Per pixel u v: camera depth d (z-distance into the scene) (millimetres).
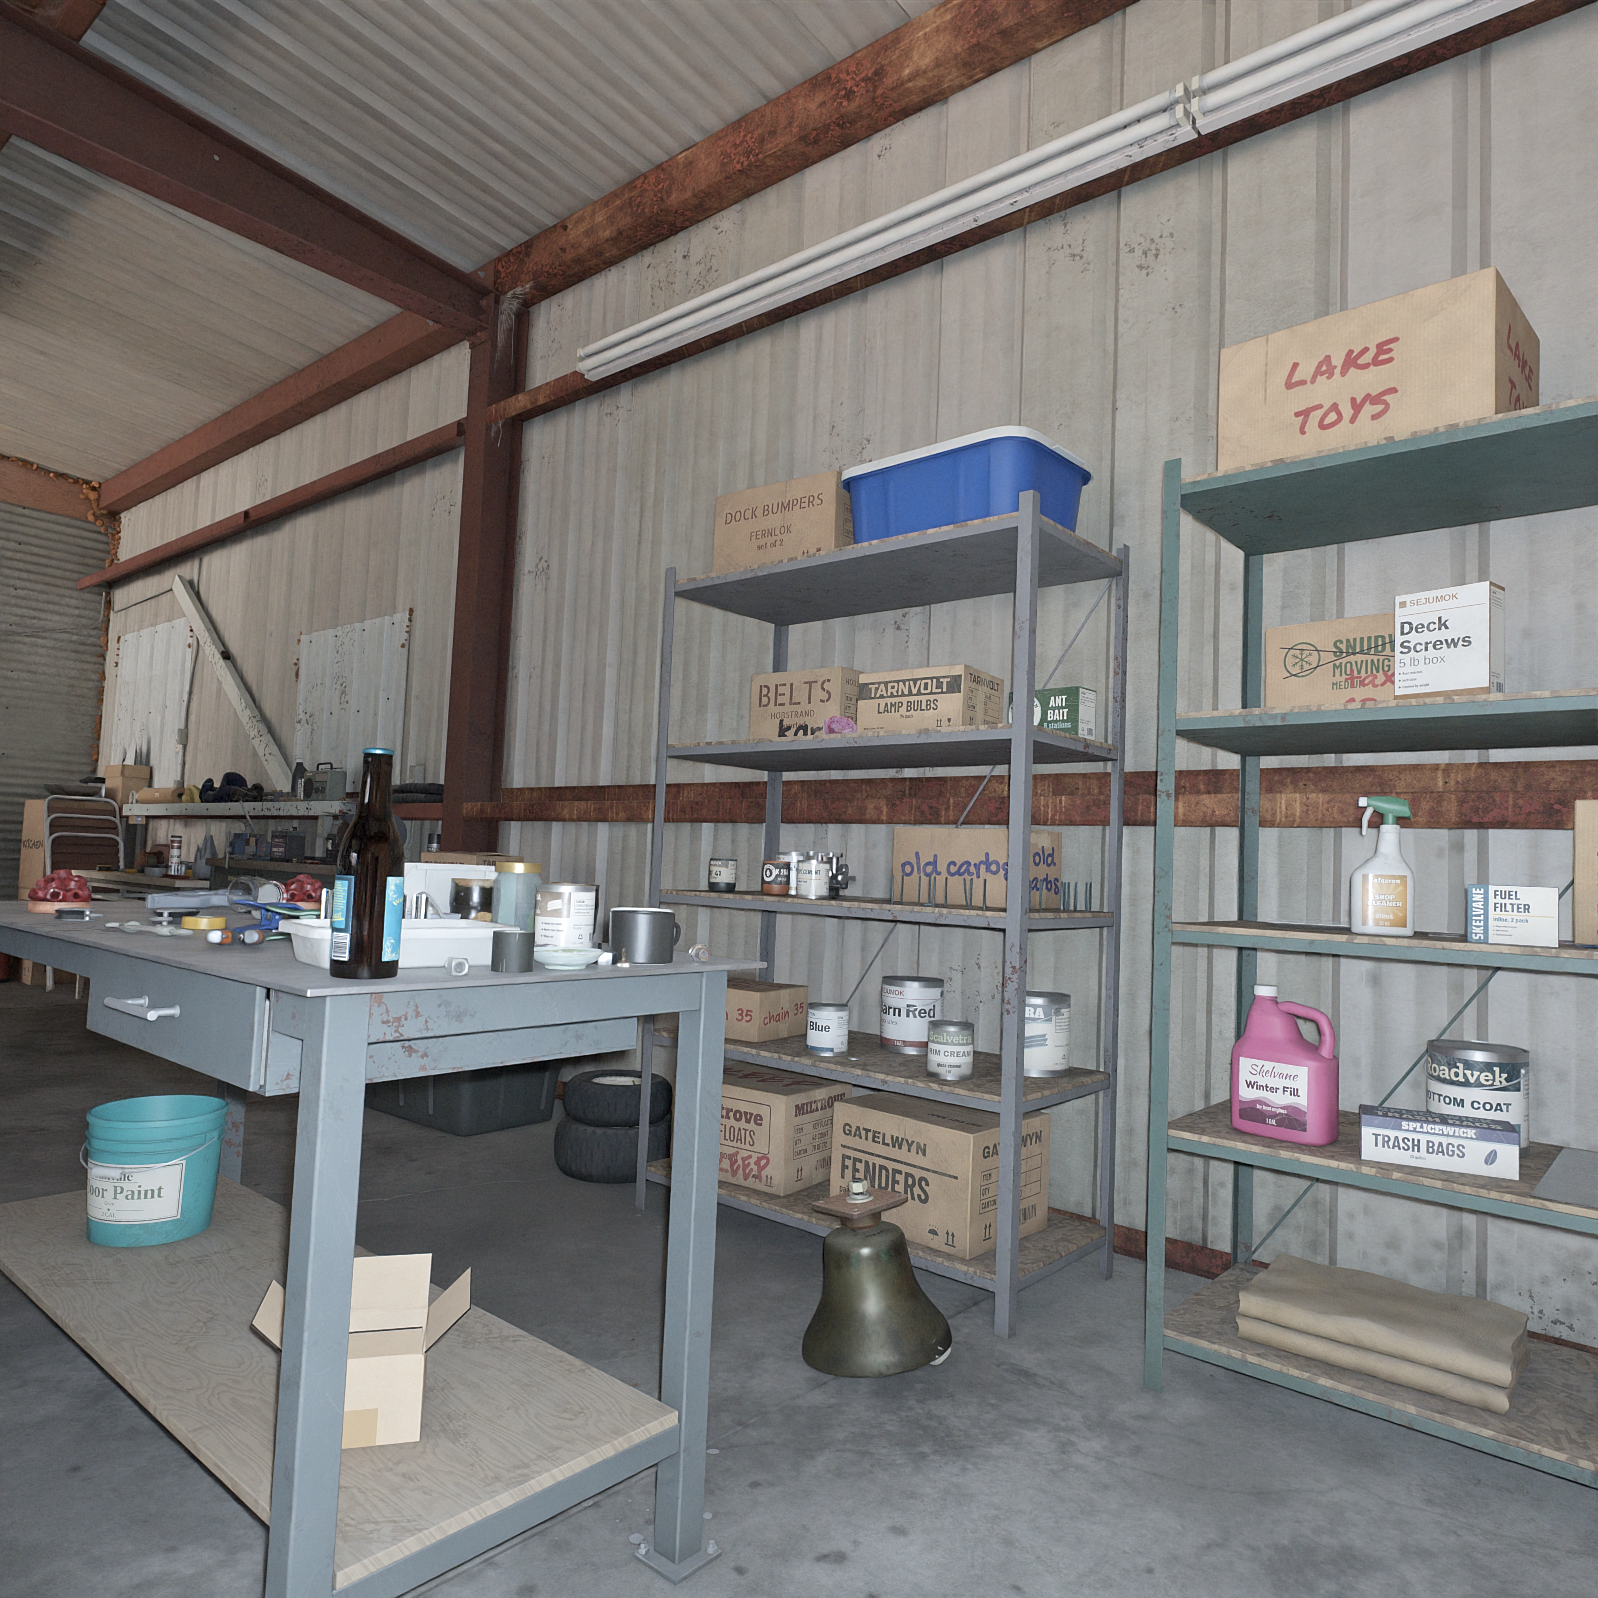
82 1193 2347
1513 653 2440
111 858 7338
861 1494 1720
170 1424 1448
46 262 5420
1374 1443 1945
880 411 3675
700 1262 1552
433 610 5438
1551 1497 1793
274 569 6657
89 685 8459
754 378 4082
